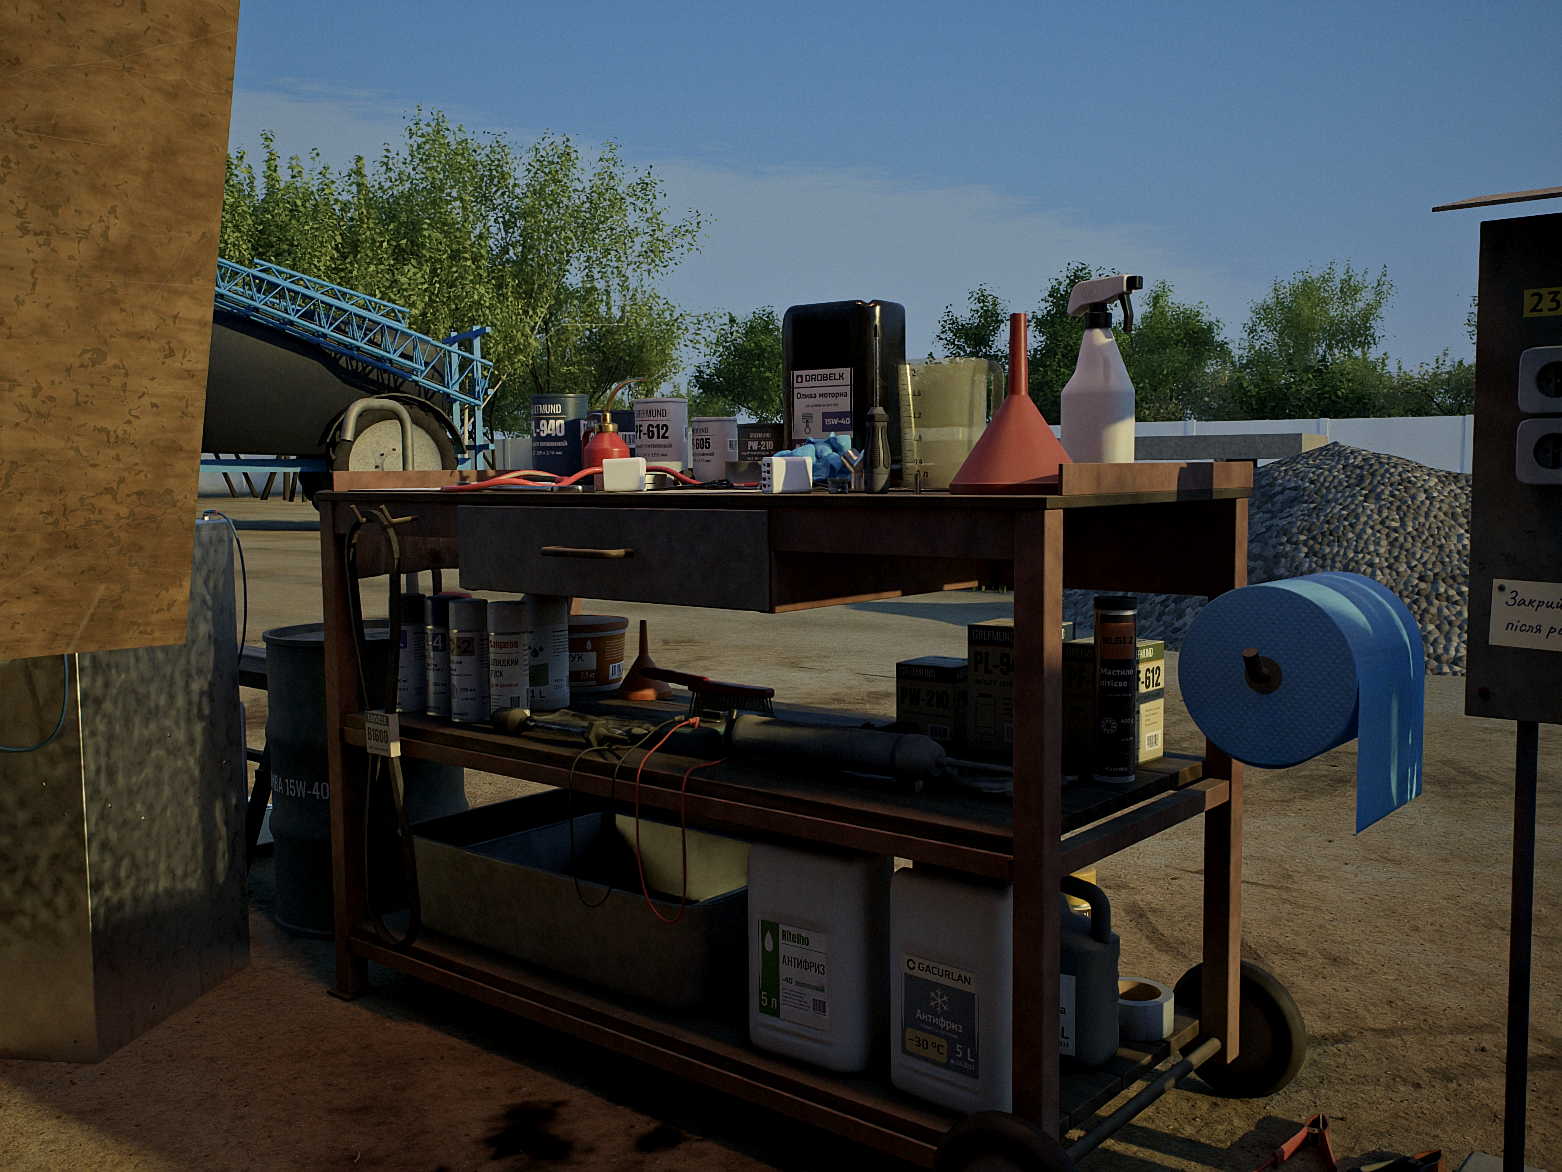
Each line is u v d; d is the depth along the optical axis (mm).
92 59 535
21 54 518
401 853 2784
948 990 1694
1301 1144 1883
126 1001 2269
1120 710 1826
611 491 2001
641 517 1896
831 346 2183
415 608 2427
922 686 2119
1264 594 1546
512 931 2254
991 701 2028
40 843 2182
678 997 2026
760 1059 1874
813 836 1757
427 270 40965
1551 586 1561
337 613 2403
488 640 2285
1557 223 1533
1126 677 1824
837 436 2108
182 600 625
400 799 2273
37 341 552
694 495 1836
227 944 2559
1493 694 1607
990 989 1656
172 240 576
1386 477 7055
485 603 2331
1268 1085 1994
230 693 2565
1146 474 1682
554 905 2170
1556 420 1509
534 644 2413
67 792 2167
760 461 2226
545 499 2025
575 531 1983
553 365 49596
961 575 2105
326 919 2768
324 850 2753
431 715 2394
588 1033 2060
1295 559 6826
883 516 1653
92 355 568
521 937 2241
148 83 551
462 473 2636
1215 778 1954
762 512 1757
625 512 1915
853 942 1801
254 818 3083
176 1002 2404
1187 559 1964
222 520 2537
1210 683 1593
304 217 40803
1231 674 1576
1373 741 1534
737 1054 1890
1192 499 1786
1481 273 1585
